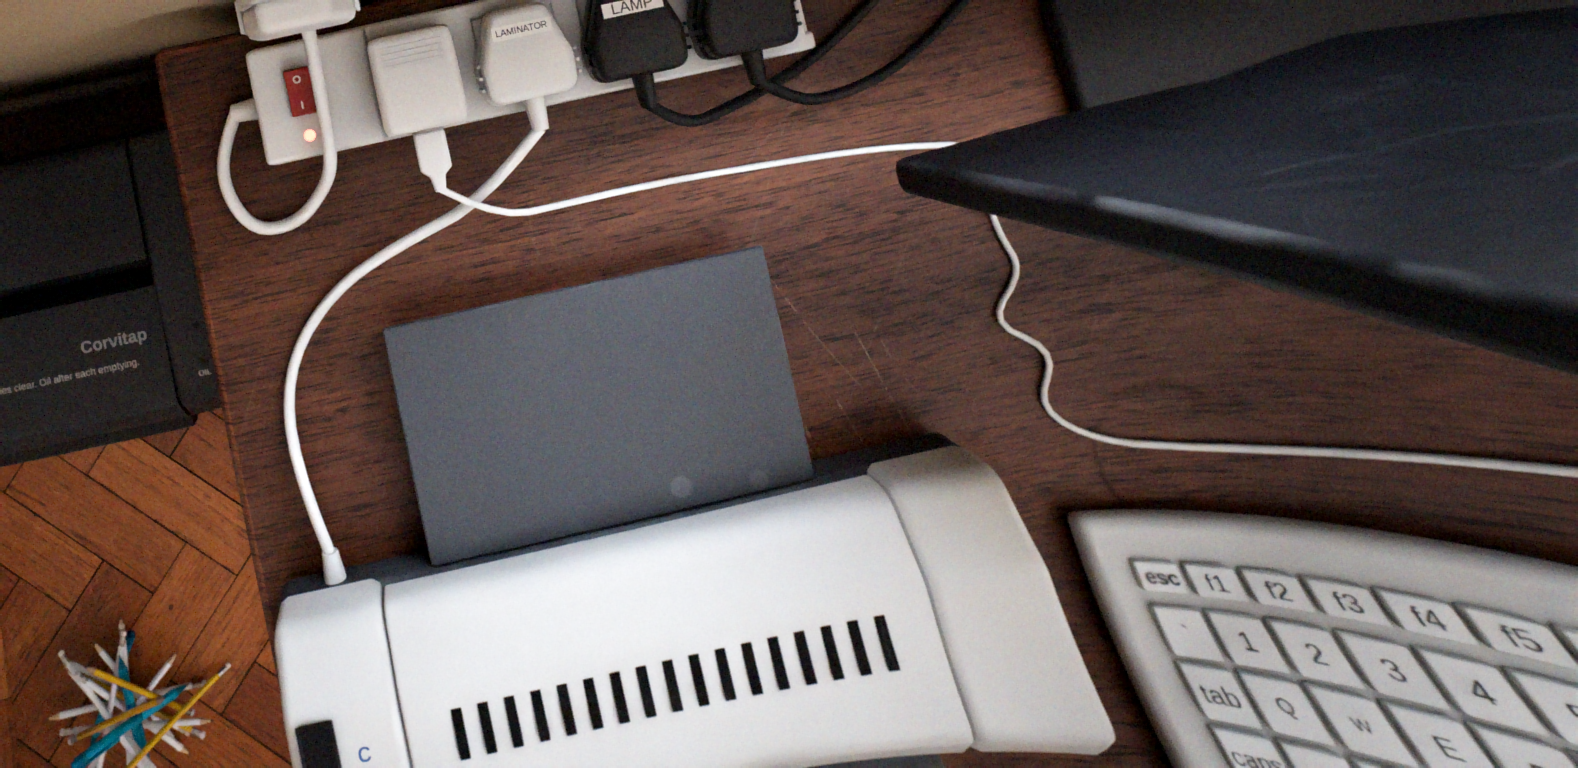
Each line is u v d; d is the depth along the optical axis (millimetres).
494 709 450
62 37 567
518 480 495
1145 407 526
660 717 451
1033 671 453
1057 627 453
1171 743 506
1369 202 264
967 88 537
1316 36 523
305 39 461
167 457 1245
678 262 531
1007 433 525
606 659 451
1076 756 516
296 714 450
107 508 1241
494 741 448
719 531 471
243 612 1233
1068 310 529
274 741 1223
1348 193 271
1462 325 226
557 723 450
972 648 453
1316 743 505
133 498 1242
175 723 1180
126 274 839
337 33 510
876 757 464
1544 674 508
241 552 1237
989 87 537
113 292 817
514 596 464
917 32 539
